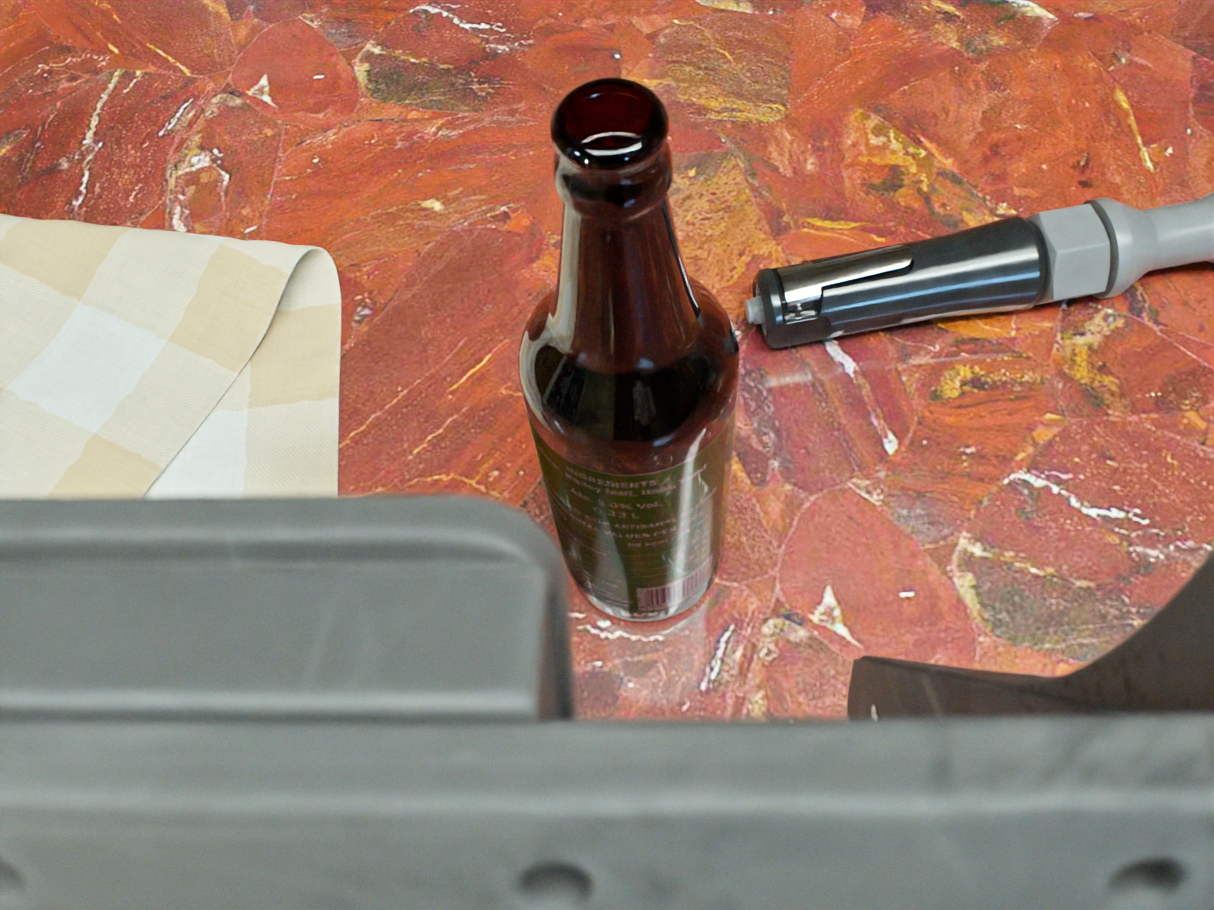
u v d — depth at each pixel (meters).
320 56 0.523
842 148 0.474
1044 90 0.483
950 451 0.402
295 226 0.474
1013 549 0.382
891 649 0.369
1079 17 0.503
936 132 0.475
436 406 0.426
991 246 0.401
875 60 0.498
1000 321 0.427
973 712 0.108
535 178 0.477
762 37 0.509
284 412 0.428
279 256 0.441
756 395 0.419
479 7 0.532
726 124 0.485
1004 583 0.377
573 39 0.517
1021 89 0.484
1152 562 0.377
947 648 0.368
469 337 0.440
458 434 0.419
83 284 0.457
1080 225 0.401
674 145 0.481
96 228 0.463
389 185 0.481
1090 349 0.419
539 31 0.521
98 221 0.483
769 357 0.426
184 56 0.530
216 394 0.432
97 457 0.422
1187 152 0.461
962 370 0.418
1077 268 0.401
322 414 0.426
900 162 0.468
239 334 0.441
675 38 0.513
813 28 0.510
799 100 0.489
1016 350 0.420
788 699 0.363
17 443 0.427
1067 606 0.371
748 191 0.466
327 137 0.497
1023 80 0.486
